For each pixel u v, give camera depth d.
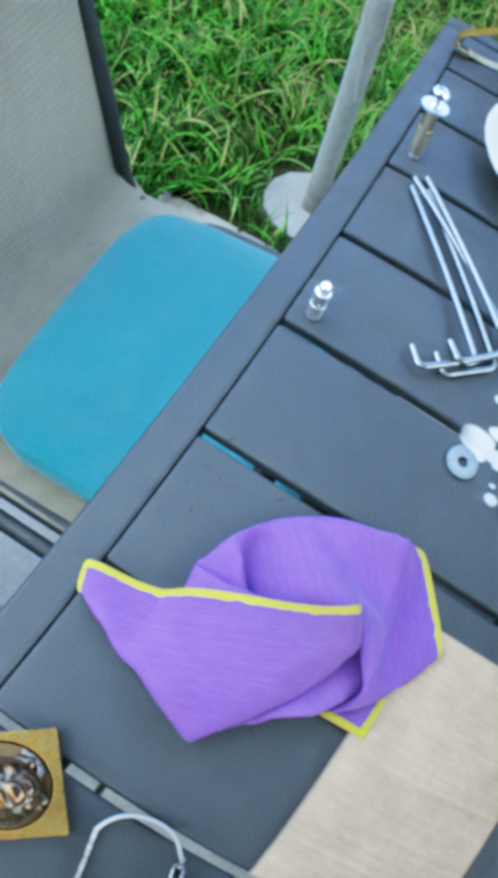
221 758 0.341
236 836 0.318
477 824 0.303
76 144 0.838
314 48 1.687
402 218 0.534
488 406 0.448
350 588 0.368
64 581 0.392
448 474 0.423
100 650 0.373
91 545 0.403
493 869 0.287
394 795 0.320
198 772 0.338
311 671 0.338
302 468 0.427
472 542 0.399
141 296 0.792
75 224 0.884
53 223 0.864
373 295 0.494
